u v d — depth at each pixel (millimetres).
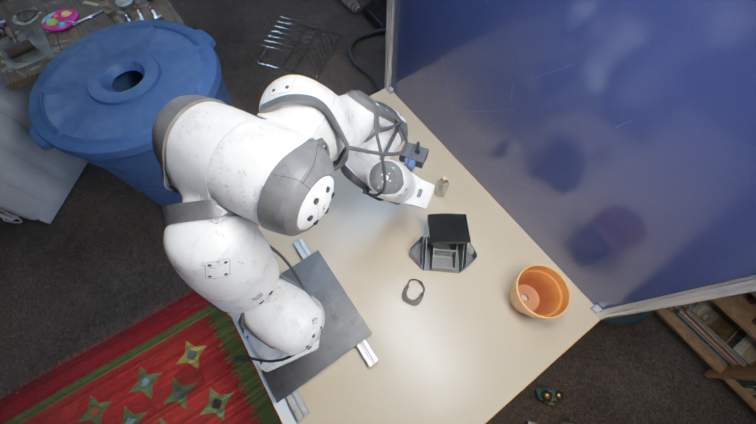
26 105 1736
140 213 1964
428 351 917
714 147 519
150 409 1537
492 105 886
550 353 914
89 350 1644
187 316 1712
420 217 1088
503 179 1016
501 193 1064
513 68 764
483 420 848
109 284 1786
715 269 618
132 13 1585
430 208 1102
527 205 985
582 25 588
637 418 1520
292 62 2488
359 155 698
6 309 1732
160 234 1907
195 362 1620
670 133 561
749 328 1312
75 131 1156
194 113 350
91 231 1916
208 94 1230
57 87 1244
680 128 544
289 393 843
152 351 1642
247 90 2371
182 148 341
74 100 1216
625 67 565
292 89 390
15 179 1734
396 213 1094
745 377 1420
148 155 1204
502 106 857
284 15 2716
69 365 1616
